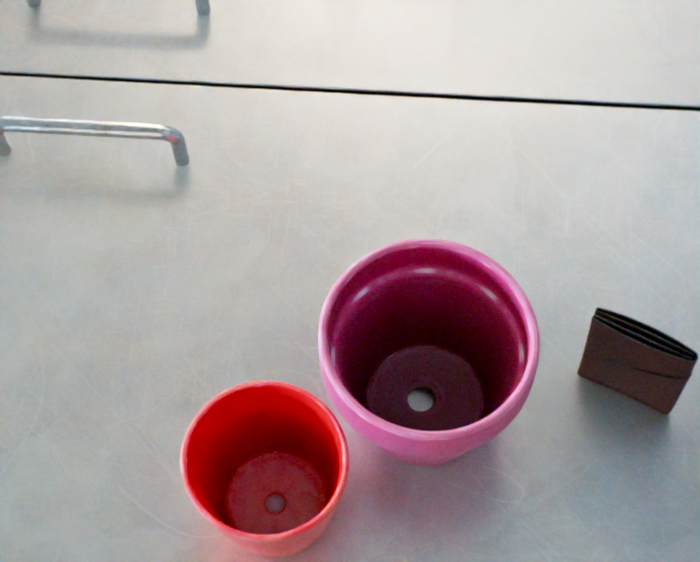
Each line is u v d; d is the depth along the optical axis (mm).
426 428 1062
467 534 1040
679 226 1136
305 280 1127
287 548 986
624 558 1029
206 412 983
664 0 1225
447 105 1189
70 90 1207
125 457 1072
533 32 1216
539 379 1087
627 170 1158
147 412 1086
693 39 1208
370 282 1018
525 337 991
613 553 1031
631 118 1178
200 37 1225
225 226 1149
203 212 1155
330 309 977
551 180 1157
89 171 1174
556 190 1153
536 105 1186
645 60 1201
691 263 1123
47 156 1181
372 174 1165
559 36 1213
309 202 1156
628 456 1060
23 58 1221
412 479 1058
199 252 1141
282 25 1227
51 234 1151
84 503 1059
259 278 1130
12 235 1152
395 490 1055
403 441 947
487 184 1157
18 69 1217
